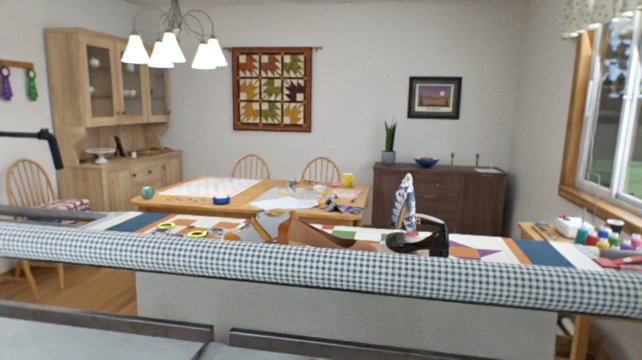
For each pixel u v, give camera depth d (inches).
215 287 61.23
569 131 108.83
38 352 39.61
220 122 185.80
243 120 181.91
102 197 140.21
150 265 33.94
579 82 105.81
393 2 164.11
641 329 74.05
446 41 163.20
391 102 171.06
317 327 59.16
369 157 176.71
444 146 170.42
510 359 55.22
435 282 29.81
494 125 165.56
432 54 164.97
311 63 172.27
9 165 124.83
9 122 124.11
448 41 163.07
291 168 183.73
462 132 168.20
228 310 61.26
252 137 184.39
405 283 30.20
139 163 158.54
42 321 46.82
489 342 55.46
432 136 170.56
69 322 46.17
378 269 30.58
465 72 163.98
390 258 31.07
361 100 173.08
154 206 103.62
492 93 163.59
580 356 62.75
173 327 43.84
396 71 168.54
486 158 168.33
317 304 58.70
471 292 29.49
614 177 90.55
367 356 40.45
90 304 112.92
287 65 174.15
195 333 43.49
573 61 109.38
